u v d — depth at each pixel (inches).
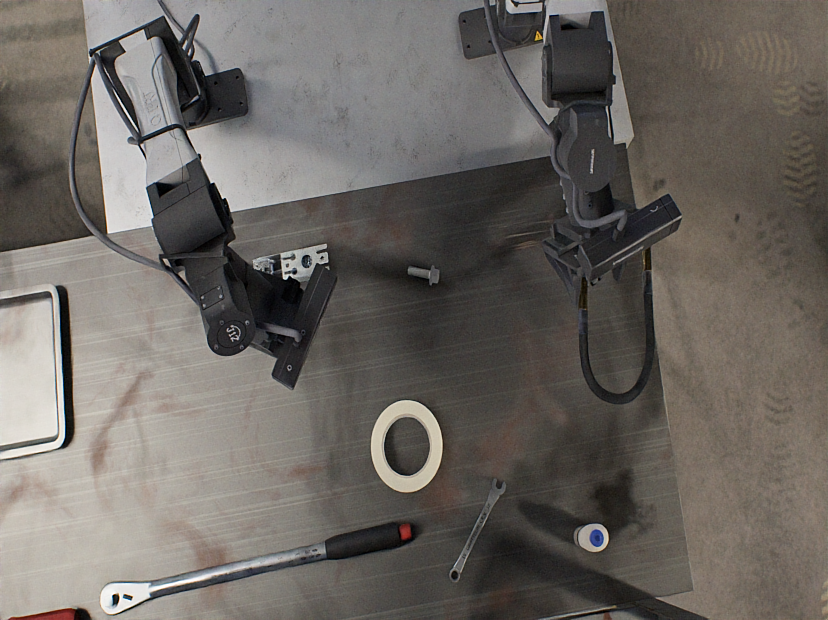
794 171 92.08
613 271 45.13
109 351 55.49
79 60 94.61
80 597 53.22
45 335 55.60
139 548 53.63
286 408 54.85
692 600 85.60
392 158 59.29
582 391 54.86
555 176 56.99
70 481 54.28
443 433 54.54
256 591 53.19
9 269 56.35
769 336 89.46
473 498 53.92
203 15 60.96
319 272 40.94
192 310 55.85
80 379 55.24
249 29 60.78
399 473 54.19
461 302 55.78
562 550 53.41
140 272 56.25
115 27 60.88
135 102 40.47
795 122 92.89
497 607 52.94
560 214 56.60
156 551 53.60
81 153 93.02
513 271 56.06
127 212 58.86
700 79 93.71
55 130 93.43
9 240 91.64
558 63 38.76
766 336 89.47
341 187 59.01
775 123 92.89
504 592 53.07
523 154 59.25
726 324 89.69
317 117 59.77
